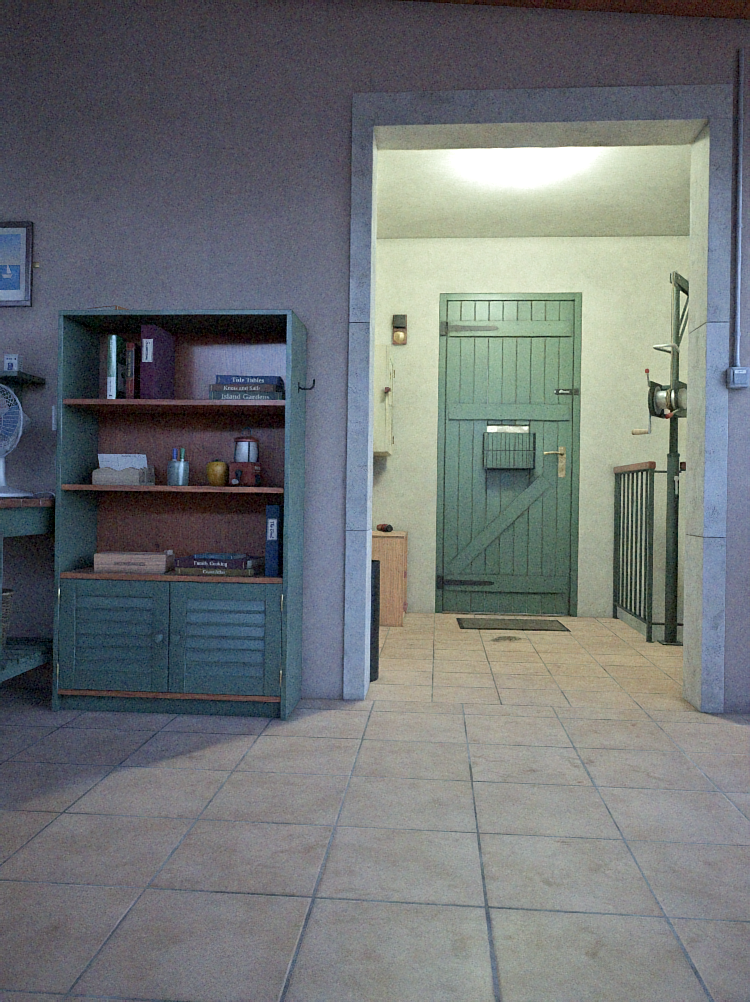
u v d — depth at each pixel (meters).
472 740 2.435
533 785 2.063
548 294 5.018
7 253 2.995
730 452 2.798
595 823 1.828
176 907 1.430
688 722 2.669
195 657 2.645
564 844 1.715
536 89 2.844
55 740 2.372
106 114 2.975
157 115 2.960
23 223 2.979
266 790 2.000
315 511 2.912
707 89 2.798
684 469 4.140
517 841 1.726
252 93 2.932
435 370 5.073
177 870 1.570
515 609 5.036
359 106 2.893
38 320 2.995
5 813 1.833
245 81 2.934
